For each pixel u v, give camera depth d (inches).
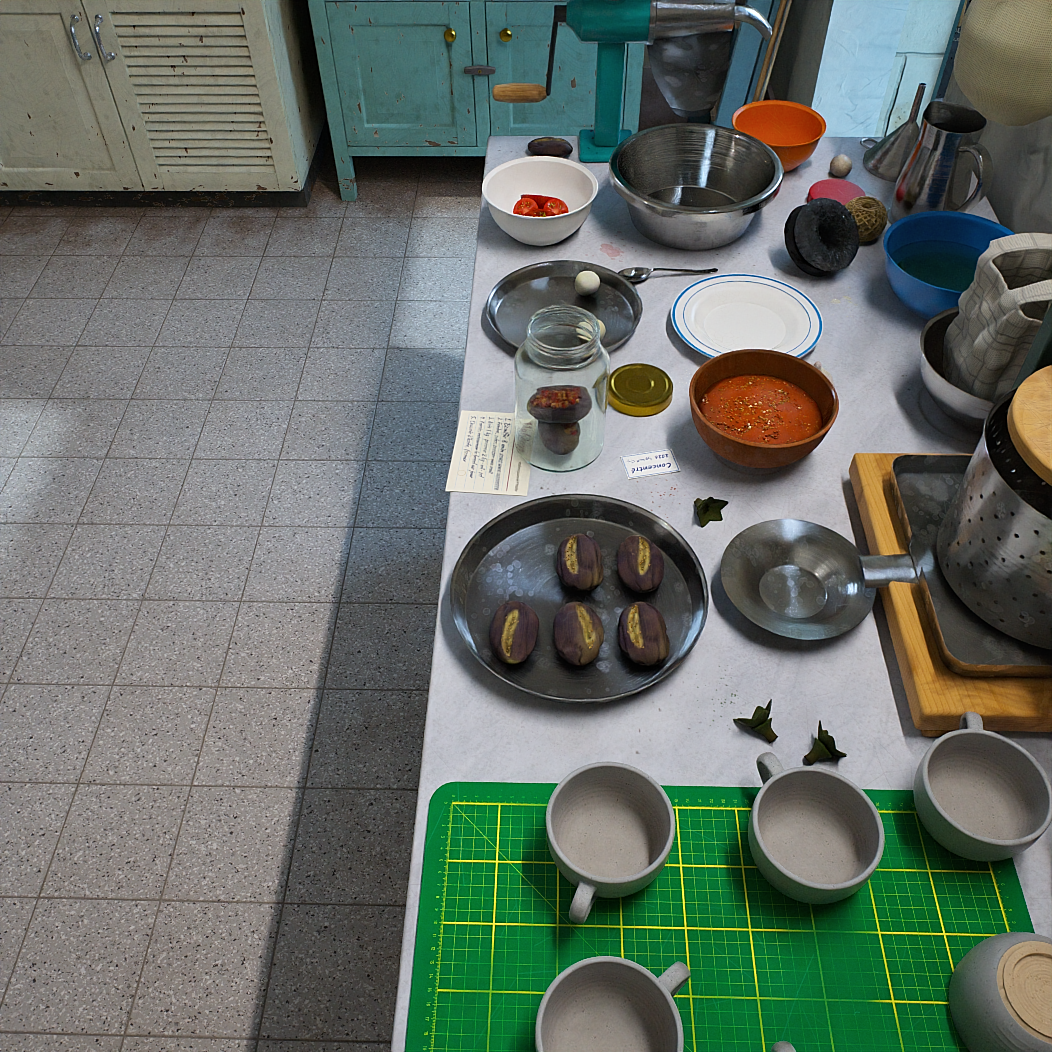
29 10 100.96
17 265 113.01
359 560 84.04
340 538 85.65
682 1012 28.94
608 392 46.11
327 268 111.90
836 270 51.86
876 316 50.49
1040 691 34.11
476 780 33.97
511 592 39.09
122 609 80.94
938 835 31.04
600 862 31.43
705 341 48.23
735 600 37.57
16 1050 59.51
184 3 100.04
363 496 88.86
